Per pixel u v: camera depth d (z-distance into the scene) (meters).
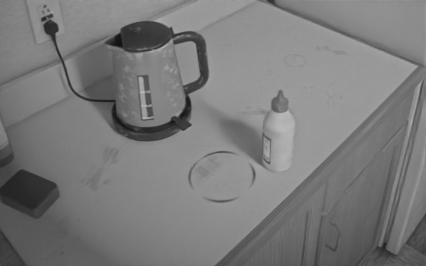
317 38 1.381
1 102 0.993
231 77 1.208
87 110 1.084
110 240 0.782
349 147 0.995
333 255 1.257
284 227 0.902
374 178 1.304
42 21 1.022
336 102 1.122
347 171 1.083
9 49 0.992
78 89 1.142
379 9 1.351
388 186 1.433
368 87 1.175
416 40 1.303
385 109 1.104
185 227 0.810
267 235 0.819
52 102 1.095
